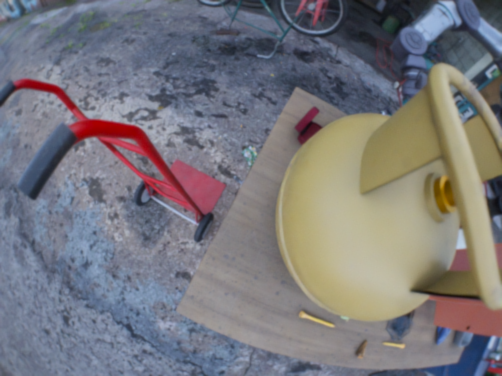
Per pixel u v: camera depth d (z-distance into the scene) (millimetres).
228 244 315
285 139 382
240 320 279
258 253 316
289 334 279
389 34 2612
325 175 158
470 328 168
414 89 247
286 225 189
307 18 2184
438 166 141
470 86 83
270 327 280
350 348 275
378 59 2115
